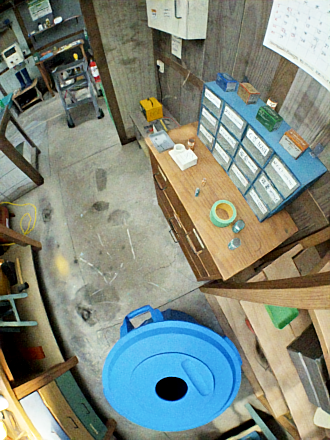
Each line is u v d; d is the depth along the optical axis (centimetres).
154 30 90.4
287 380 39.5
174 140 86.8
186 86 100.3
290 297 25.9
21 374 77.9
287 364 42.6
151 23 70.0
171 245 147.4
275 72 43.2
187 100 108.7
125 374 53.0
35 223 159.4
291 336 47.1
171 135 88.3
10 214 158.2
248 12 33.0
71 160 187.9
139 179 173.0
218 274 70.3
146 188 168.8
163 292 133.2
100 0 57.2
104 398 96.4
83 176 177.9
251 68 51.3
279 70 41.0
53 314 125.8
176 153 79.5
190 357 54.7
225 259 63.9
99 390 99.6
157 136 88.0
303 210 60.9
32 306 111.2
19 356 91.9
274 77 44.7
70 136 204.6
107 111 219.5
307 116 41.8
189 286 134.2
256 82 53.5
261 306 52.9
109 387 51.3
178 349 57.0
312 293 20.0
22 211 165.6
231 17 40.3
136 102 150.5
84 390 98.5
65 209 163.9
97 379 104.2
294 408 32.0
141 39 97.5
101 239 151.3
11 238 111.4
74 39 208.3
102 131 203.3
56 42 195.1
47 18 141.9
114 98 136.5
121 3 64.8
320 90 32.2
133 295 132.8
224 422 81.9
